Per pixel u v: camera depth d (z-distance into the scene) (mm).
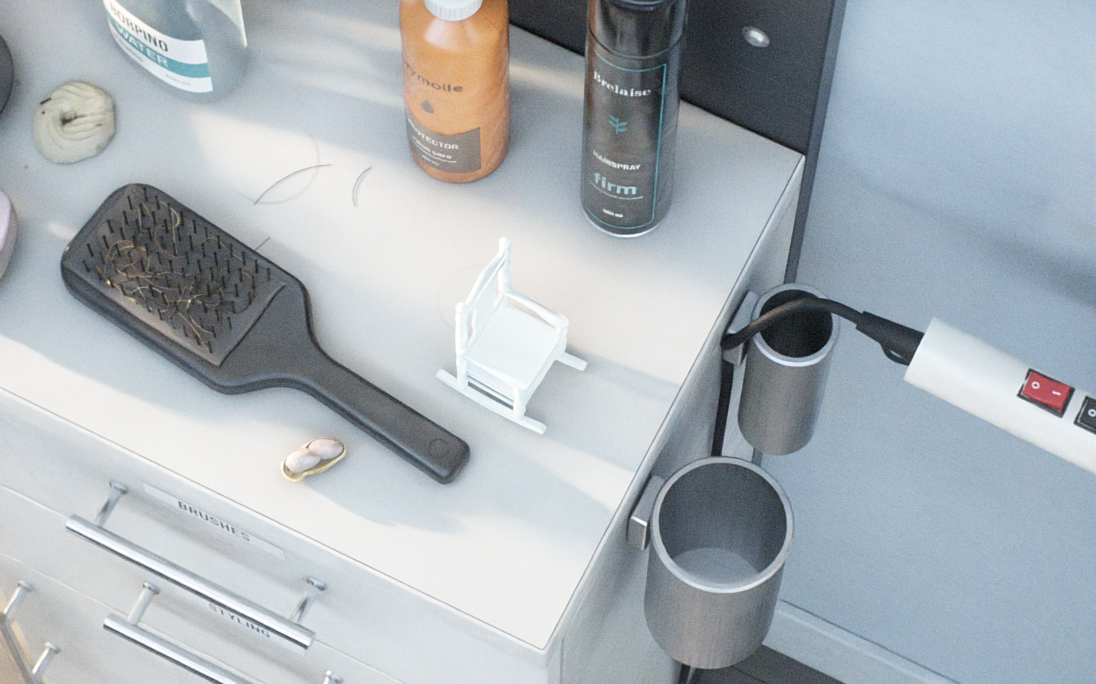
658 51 1520
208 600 1708
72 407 1661
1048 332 1839
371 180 1719
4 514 1911
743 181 1722
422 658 1745
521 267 1698
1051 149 1657
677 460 1769
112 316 1669
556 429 1659
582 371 1673
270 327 1664
